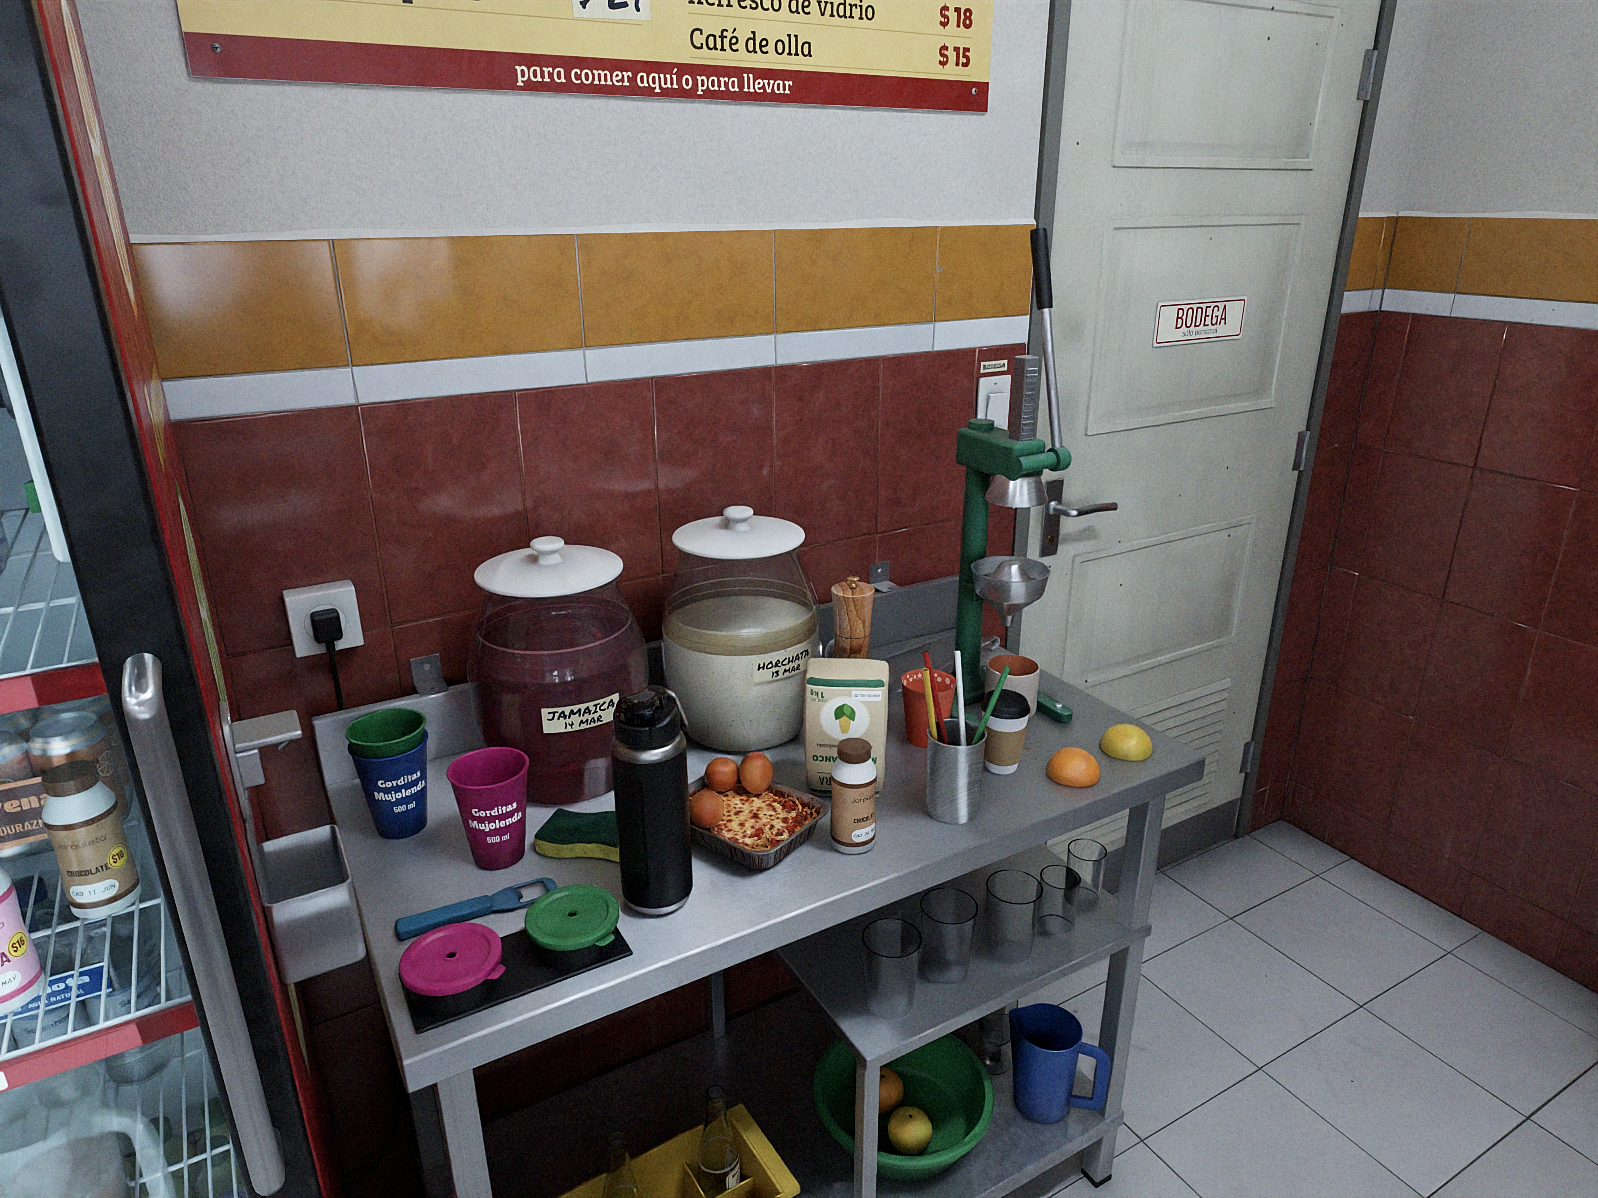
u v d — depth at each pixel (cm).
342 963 90.5
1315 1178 178.3
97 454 59.8
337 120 120.8
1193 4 178.8
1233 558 233.7
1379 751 252.5
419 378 133.6
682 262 146.6
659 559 159.7
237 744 83.2
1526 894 228.4
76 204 55.9
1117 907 158.7
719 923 112.8
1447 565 230.0
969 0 156.6
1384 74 210.0
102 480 60.4
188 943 66.1
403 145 125.0
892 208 162.0
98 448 59.8
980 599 155.5
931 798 130.9
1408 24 208.9
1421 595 236.3
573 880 120.0
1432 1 210.4
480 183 130.7
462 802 117.8
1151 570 220.4
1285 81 195.2
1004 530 194.9
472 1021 99.5
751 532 142.0
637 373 148.4
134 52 109.6
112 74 109.3
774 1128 169.4
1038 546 201.3
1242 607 242.1
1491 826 232.3
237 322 121.4
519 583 124.8
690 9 136.4
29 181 54.5
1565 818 218.4
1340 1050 205.0
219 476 125.5
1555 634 213.7
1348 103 206.5
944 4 154.7
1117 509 209.5
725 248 149.2
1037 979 147.5
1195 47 181.6
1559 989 220.4
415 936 111.0
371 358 130.0
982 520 152.9
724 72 141.3
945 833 128.6
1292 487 237.3
